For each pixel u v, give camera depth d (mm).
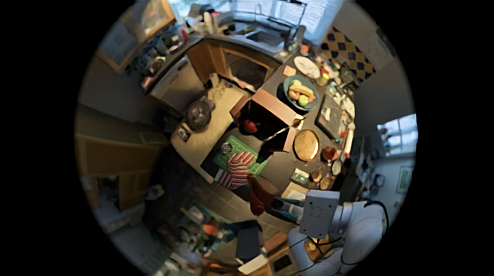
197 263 836
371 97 415
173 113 1304
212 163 493
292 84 498
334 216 86
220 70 1302
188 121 1300
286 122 334
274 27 657
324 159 487
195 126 1295
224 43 722
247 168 486
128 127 741
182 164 1366
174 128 1411
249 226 1191
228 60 1027
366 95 474
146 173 1089
